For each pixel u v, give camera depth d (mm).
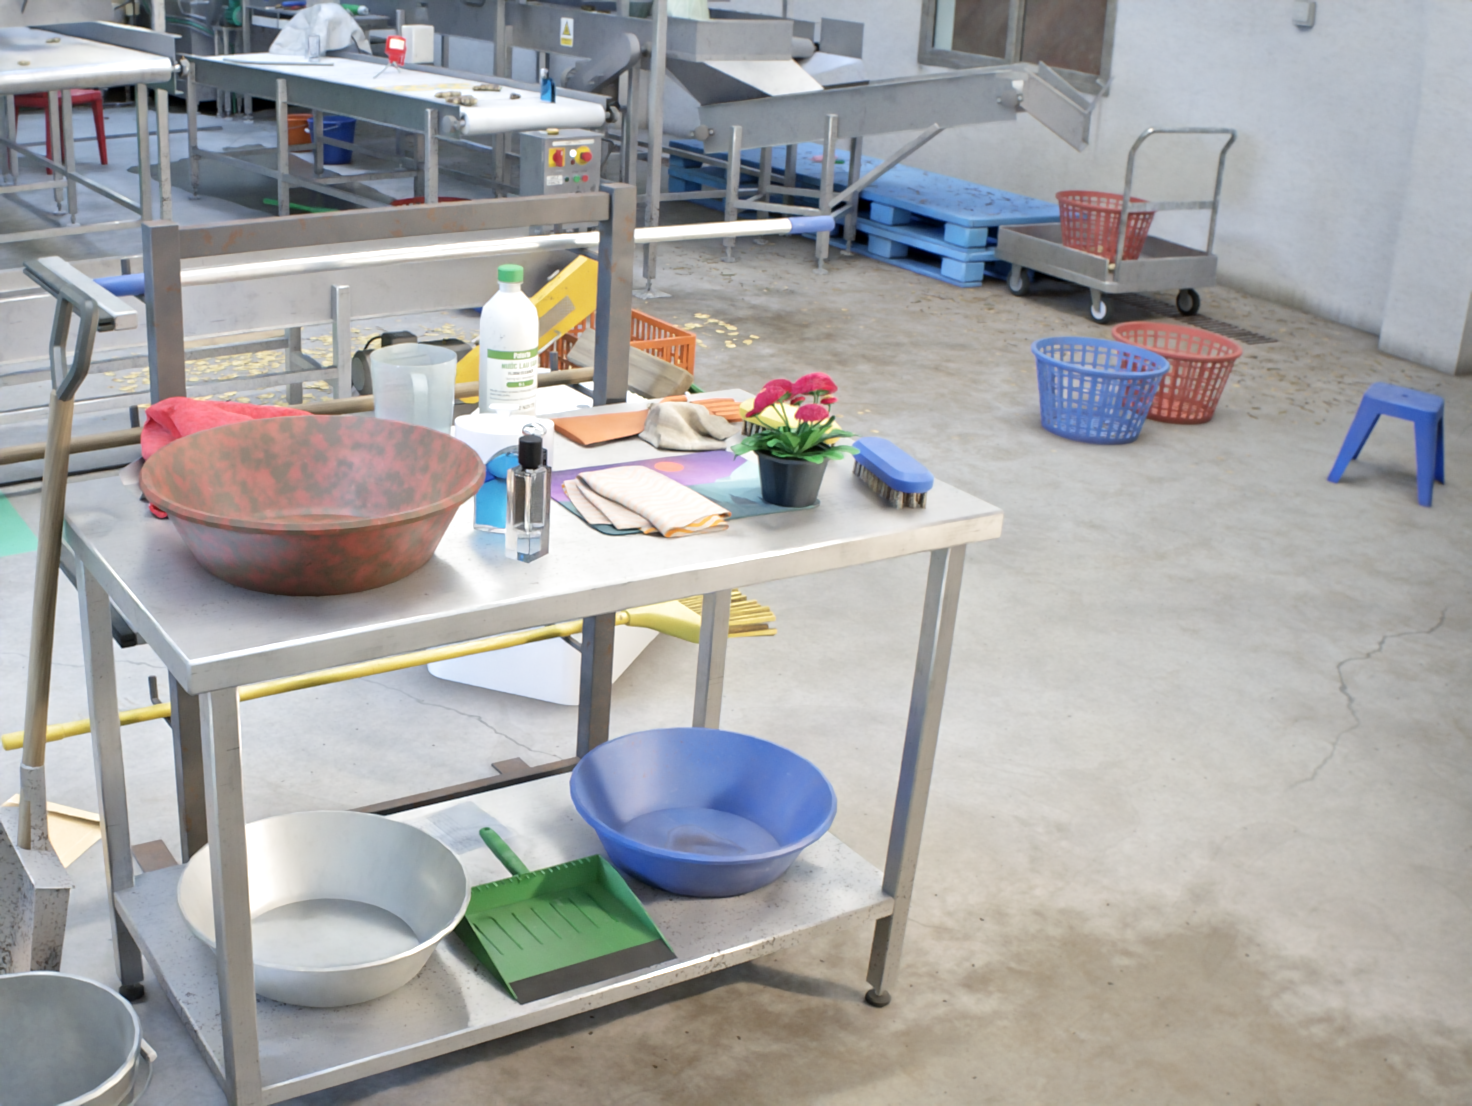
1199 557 4180
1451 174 5814
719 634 2726
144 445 2183
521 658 3388
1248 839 2929
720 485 2192
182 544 2008
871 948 2486
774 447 2126
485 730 3312
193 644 1755
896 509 2130
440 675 3513
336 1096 2336
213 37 11525
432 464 2035
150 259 2173
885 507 2136
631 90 7152
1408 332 6176
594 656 2769
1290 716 3372
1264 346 6258
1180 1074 2342
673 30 6843
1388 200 6352
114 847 2402
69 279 2277
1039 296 6851
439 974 2257
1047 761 3198
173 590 1883
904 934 2457
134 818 3010
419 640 1827
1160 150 7406
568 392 3616
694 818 2613
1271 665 3597
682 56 6827
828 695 3451
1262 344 6286
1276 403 5522
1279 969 2567
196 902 2272
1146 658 3623
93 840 2940
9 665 3575
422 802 2752
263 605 1845
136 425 2456
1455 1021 2423
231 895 1899
